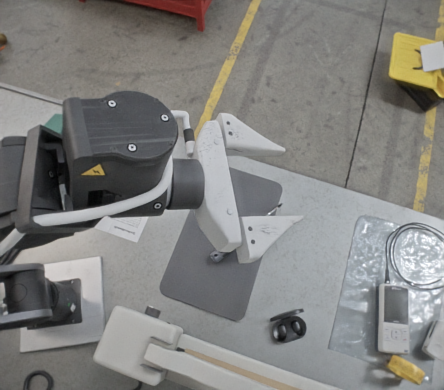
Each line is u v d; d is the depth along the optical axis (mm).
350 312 659
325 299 667
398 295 641
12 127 785
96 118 233
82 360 620
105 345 522
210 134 351
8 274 509
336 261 694
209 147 344
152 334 530
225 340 638
